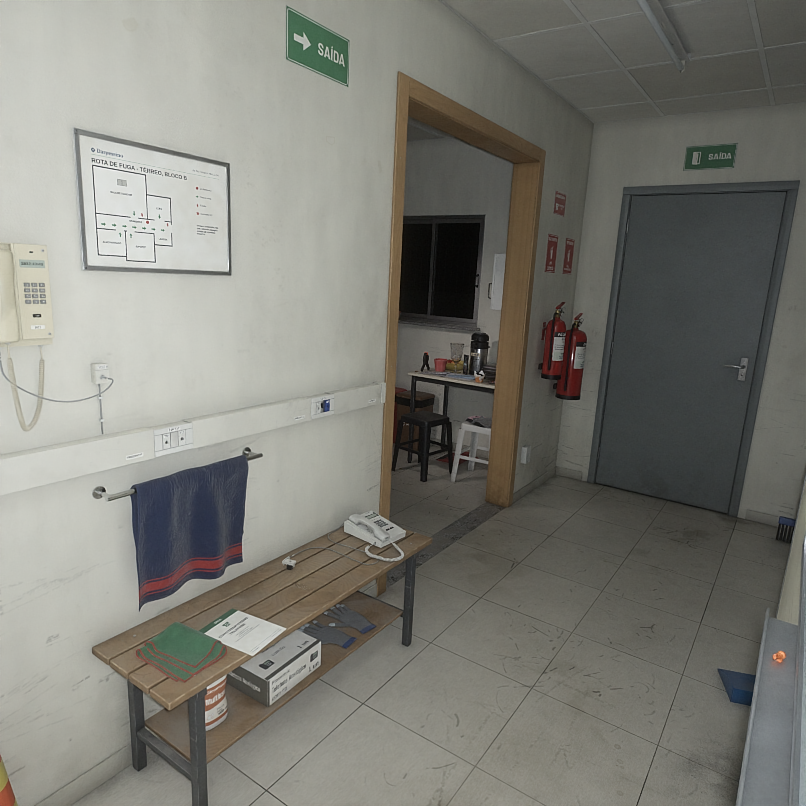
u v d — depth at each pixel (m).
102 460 1.497
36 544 1.443
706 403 3.990
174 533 1.661
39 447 1.407
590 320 4.342
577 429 4.528
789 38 2.600
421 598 2.774
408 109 2.515
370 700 2.093
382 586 2.787
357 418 2.429
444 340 5.074
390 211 2.383
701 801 1.750
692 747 1.955
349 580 2.024
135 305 1.552
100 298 1.473
